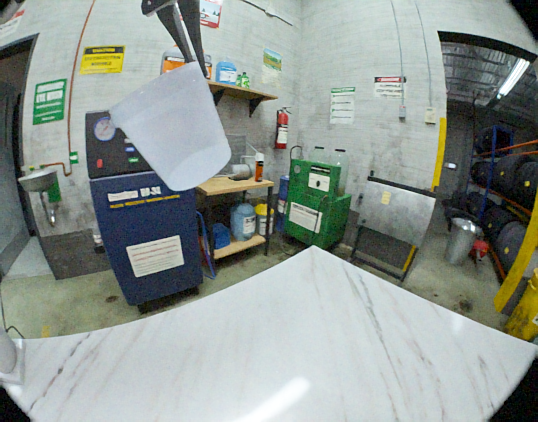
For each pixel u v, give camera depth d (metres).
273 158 2.127
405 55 1.034
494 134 1.392
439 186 5.601
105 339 0.214
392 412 0.105
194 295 1.178
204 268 1.489
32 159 0.638
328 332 0.304
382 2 0.921
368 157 1.618
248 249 1.834
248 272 1.489
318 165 1.491
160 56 1.066
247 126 1.787
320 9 1.494
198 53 0.209
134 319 0.861
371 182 1.354
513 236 0.666
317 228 1.595
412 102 1.146
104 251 0.752
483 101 3.049
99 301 0.892
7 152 0.712
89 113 0.514
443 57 2.679
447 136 4.914
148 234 0.836
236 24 1.324
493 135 1.438
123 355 0.199
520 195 0.619
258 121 1.852
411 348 0.216
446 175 5.269
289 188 1.798
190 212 0.964
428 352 0.189
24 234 1.041
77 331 0.591
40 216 0.755
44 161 0.720
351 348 0.258
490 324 0.440
